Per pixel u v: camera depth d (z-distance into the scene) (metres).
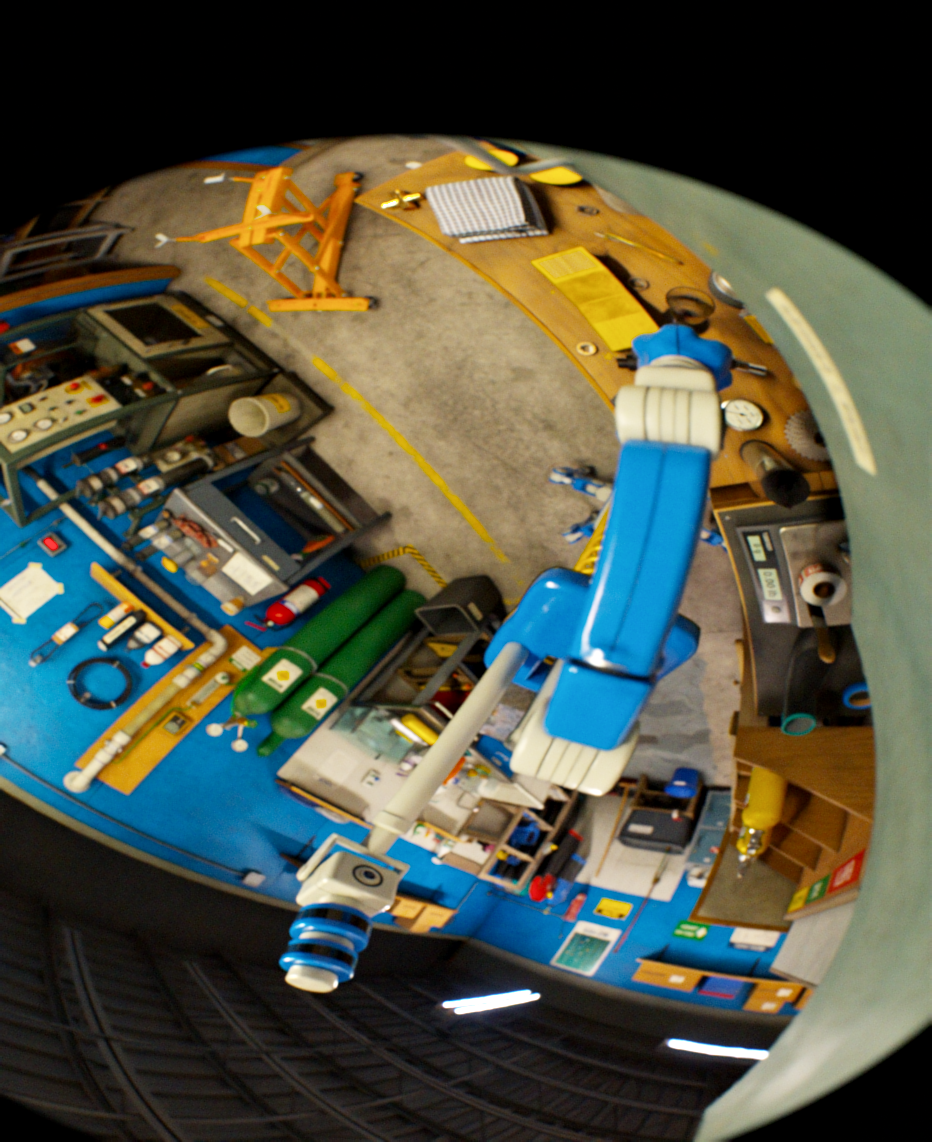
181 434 1.511
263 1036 0.976
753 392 0.331
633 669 0.248
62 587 1.450
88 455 1.242
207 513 1.410
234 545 1.493
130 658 1.681
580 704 0.283
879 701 0.144
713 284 0.155
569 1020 1.873
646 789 3.330
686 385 0.181
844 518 0.375
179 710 1.782
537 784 2.772
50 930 1.025
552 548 1.805
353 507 2.127
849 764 0.624
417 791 0.592
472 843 3.008
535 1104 0.587
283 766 2.178
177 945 1.674
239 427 1.481
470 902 3.183
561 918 2.957
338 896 0.432
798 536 0.447
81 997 0.526
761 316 0.065
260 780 2.078
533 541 1.821
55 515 1.383
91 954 1.046
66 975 0.751
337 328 1.073
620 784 3.563
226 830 1.909
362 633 2.334
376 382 1.318
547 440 1.306
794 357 0.076
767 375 0.287
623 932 2.507
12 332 0.453
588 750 0.306
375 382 1.319
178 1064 0.497
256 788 2.057
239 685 1.883
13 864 1.202
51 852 1.375
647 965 1.939
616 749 0.298
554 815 3.686
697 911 1.250
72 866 1.425
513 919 3.189
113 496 1.236
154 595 1.761
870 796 0.523
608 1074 0.937
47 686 1.405
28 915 1.048
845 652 0.587
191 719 1.848
